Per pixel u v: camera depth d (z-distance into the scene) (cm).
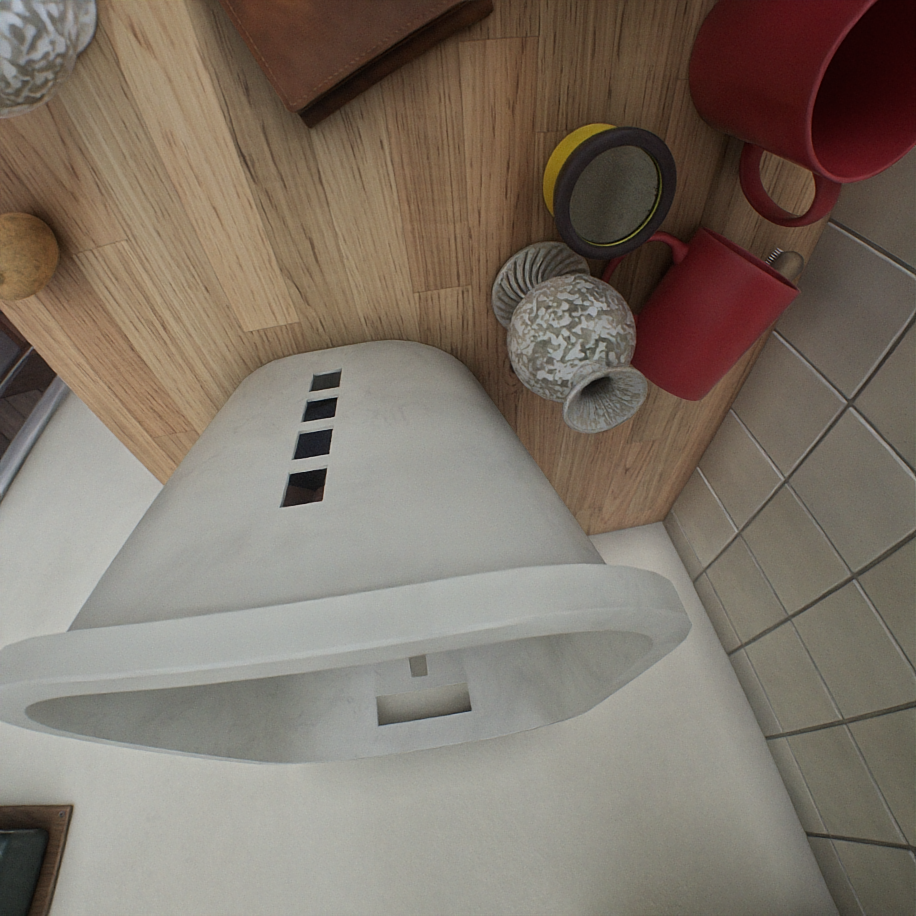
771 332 36.3
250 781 45.5
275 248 25.0
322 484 32.1
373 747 44.6
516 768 45.0
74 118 17.6
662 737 45.4
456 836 41.2
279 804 43.9
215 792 44.8
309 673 45.7
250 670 12.3
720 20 17.3
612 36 18.8
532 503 19.2
